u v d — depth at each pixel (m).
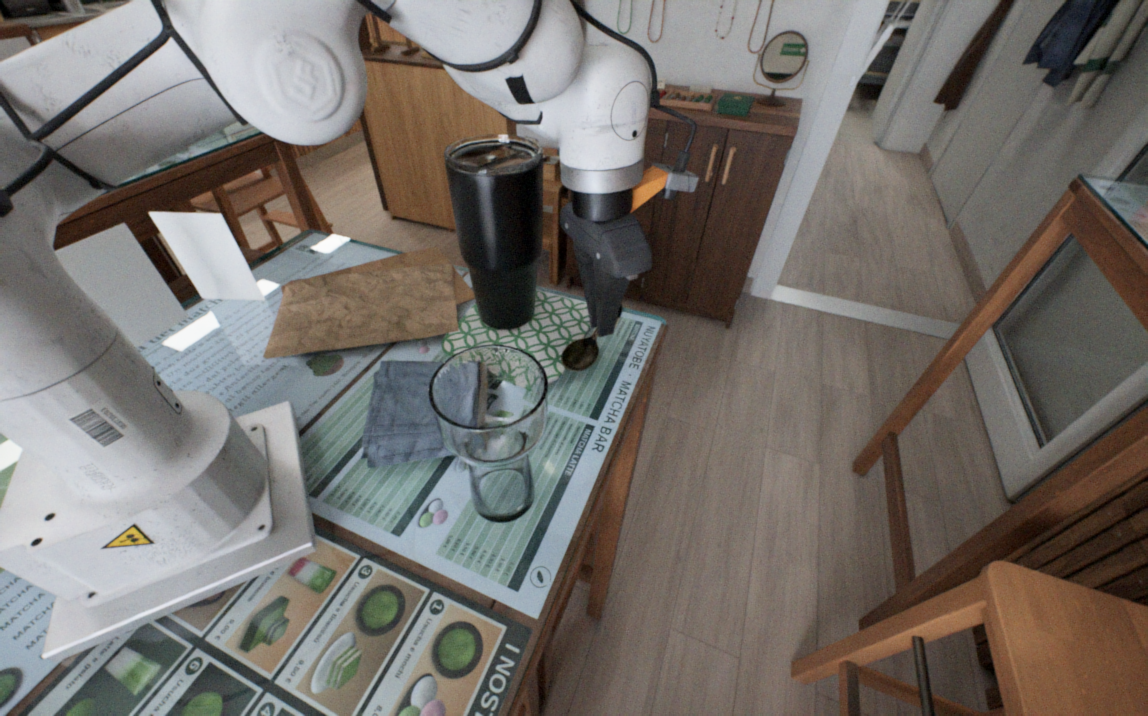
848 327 2.269
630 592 1.374
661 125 1.777
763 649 1.267
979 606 0.710
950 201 3.096
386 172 2.833
